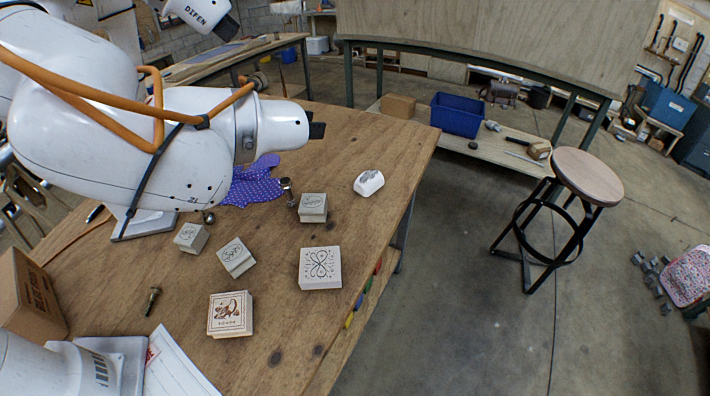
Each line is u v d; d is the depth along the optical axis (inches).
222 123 7.44
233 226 18.33
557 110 110.14
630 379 26.80
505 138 71.35
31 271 10.79
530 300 42.59
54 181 3.44
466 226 57.16
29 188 36.11
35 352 5.05
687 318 30.15
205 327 12.58
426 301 44.60
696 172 73.42
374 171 20.64
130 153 4.38
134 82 5.37
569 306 40.29
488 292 44.90
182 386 9.86
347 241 17.34
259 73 100.03
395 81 127.18
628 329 33.78
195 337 12.05
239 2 170.34
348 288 14.81
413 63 130.07
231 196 20.49
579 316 38.36
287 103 9.59
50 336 8.95
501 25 40.23
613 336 33.70
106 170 4.14
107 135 3.84
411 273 49.08
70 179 3.63
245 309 12.58
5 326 6.00
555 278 45.48
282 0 155.92
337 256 15.13
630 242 49.39
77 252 15.57
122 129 3.91
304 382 10.83
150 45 125.20
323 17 152.20
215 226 18.32
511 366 34.17
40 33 2.57
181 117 5.26
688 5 47.10
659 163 78.43
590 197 27.15
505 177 69.81
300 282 13.86
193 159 5.83
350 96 71.21
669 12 54.75
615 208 58.93
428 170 72.24
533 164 61.87
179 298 13.76
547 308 40.83
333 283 14.11
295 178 22.26
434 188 66.74
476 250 52.22
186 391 9.71
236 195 20.55
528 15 36.26
